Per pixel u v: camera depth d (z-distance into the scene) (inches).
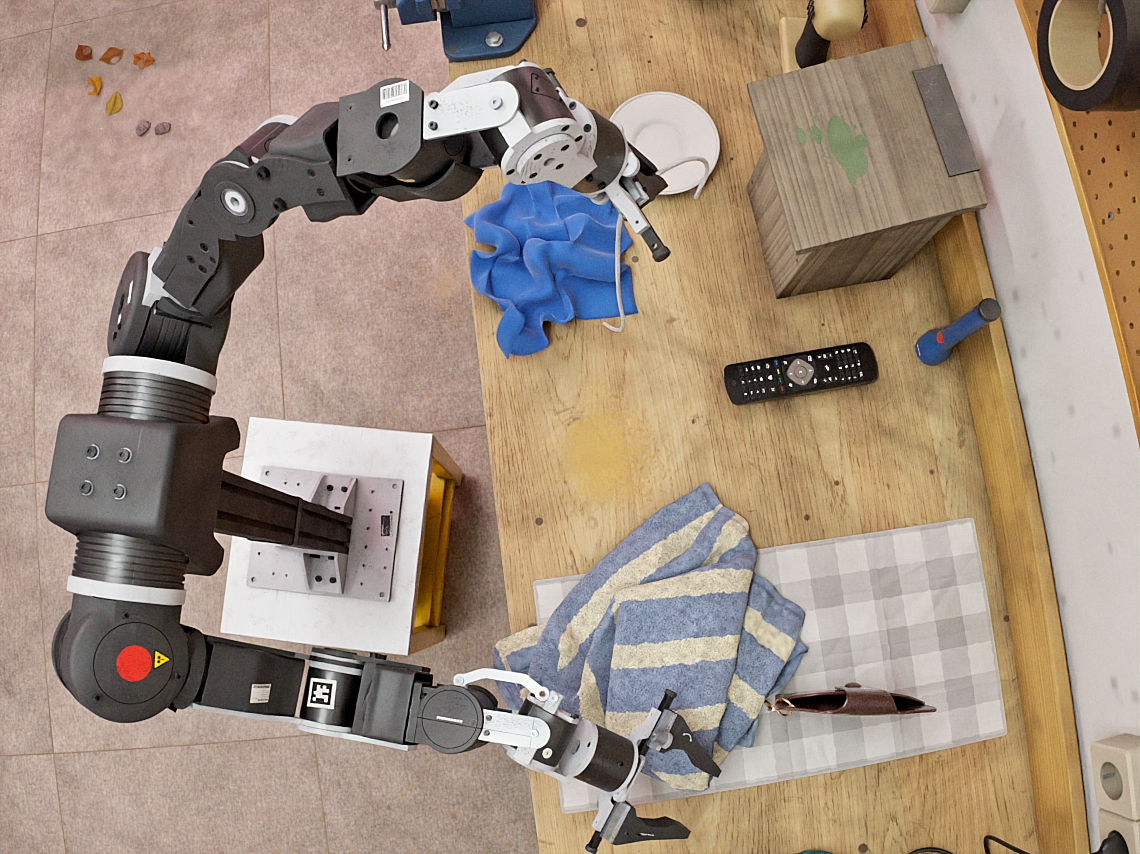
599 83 44.52
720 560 39.62
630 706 36.77
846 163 33.59
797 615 39.14
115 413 28.32
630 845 37.80
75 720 71.73
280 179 23.04
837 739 38.75
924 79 33.22
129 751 71.38
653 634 37.33
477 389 77.74
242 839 70.28
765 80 34.81
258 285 79.20
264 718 31.59
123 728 71.74
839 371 41.02
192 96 82.74
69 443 27.31
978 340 39.97
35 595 73.65
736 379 40.86
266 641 73.44
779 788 38.35
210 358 30.27
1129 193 27.84
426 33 84.25
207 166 81.35
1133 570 31.52
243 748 71.72
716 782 38.34
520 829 70.97
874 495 40.85
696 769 36.29
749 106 44.43
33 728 71.47
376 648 55.52
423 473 57.62
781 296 42.23
